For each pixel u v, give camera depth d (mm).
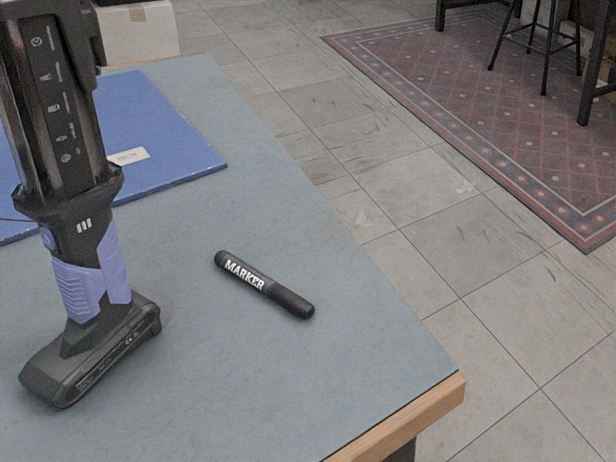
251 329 546
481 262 1695
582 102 2449
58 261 438
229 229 654
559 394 1356
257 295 581
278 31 2887
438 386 523
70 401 457
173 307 554
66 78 390
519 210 1931
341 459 456
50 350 469
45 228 421
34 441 435
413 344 557
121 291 482
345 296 596
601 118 2574
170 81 913
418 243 1725
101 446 439
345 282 612
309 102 2337
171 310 551
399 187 1944
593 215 1958
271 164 768
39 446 432
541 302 1594
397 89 2532
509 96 2629
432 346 559
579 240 1836
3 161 685
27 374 458
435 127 2302
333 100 2379
